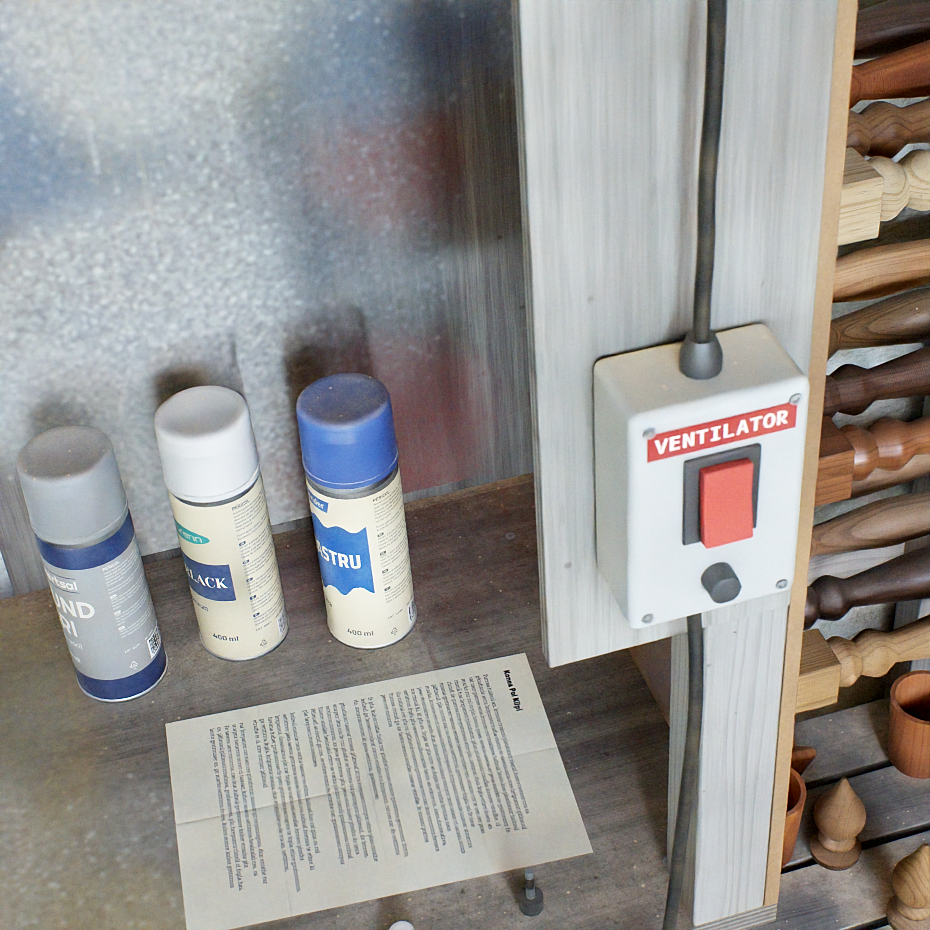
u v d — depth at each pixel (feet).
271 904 3.356
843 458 3.916
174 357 3.836
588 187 2.159
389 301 3.912
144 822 3.542
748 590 2.466
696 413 2.230
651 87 2.096
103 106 3.427
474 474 4.302
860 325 4.364
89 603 3.620
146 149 3.511
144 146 3.506
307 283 3.819
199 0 3.351
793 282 2.349
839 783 5.183
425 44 3.548
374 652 3.888
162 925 3.334
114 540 3.559
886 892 5.263
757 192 2.239
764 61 2.120
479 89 3.648
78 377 3.796
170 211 3.613
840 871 5.337
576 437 2.407
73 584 3.587
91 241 3.602
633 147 2.142
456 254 3.887
